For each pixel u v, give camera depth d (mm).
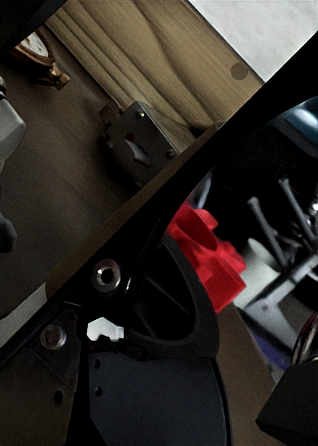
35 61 469
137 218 174
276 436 120
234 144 170
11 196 363
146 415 165
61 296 180
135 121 487
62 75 485
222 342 162
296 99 164
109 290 172
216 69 557
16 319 246
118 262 173
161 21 567
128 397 168
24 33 105
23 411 180
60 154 439
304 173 160
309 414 117
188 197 171
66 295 179
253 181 165
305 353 151
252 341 159
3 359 184
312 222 158
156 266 172
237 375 159
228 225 166
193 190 171
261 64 572
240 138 169
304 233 158
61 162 432
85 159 461
